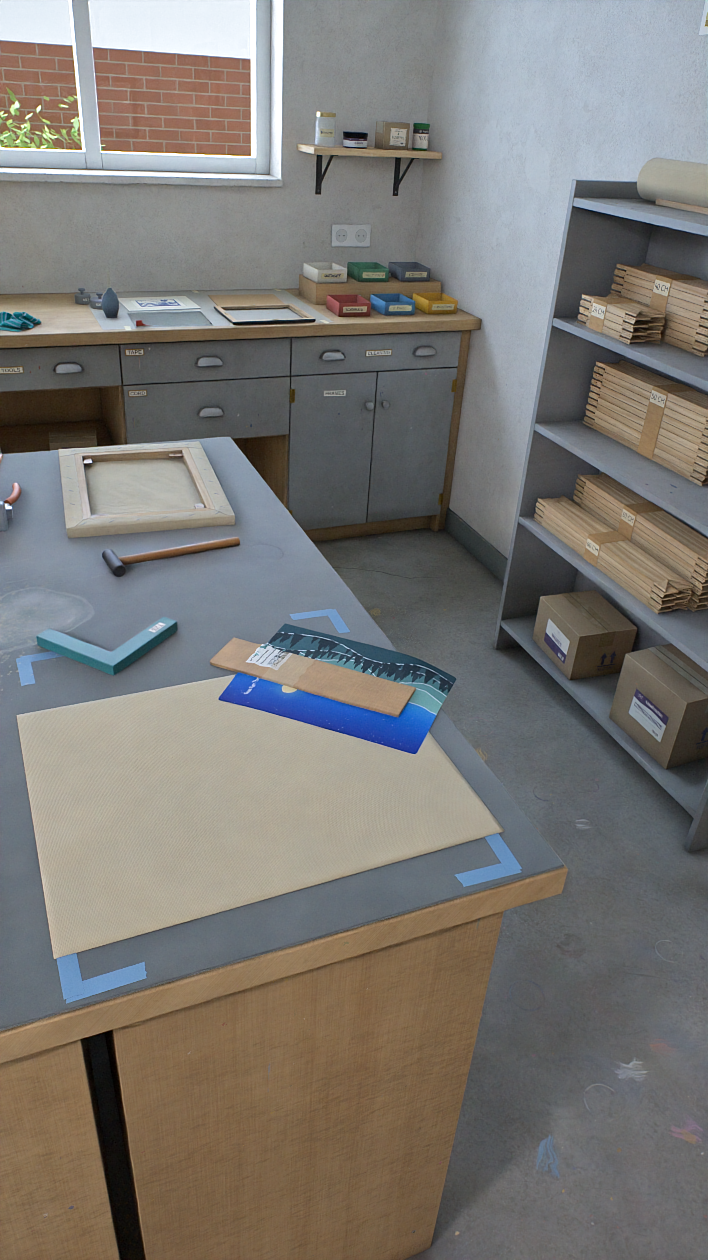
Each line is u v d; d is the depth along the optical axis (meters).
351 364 3.203
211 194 3.274
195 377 3.013
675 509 2.075
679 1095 1.667
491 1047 1.730
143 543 1.542
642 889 2.102
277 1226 1.183
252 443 3.714
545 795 2.368
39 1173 0.920
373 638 1.316
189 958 0.819
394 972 0.976
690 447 2.213
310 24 3.112
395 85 3.319
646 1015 1.810
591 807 2.338
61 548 1.508
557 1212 1.479
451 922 0.915
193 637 1.291
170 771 1.036
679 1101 1.657
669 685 2.249
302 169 3.348
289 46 3.122
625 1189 1.517
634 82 2.372
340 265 3.591
